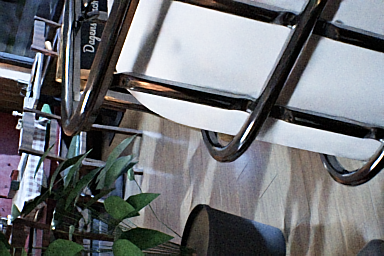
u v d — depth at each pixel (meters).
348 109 1.123
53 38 6.948
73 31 1.343
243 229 3.076
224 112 1.110
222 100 1.062
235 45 1.032
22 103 7.340
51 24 6.167
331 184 2.873
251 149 3.677
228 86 1.074
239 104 1.077
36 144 5.695
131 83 1.027
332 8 1.009
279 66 1.020
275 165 3.382
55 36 6.829
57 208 3.133
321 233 2.872
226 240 3.011
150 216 5.097
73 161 3.099
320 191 2.944
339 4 1.006
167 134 5.090
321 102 1.110
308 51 1.050
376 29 1.037
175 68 1.060
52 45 6.913
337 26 1.009
